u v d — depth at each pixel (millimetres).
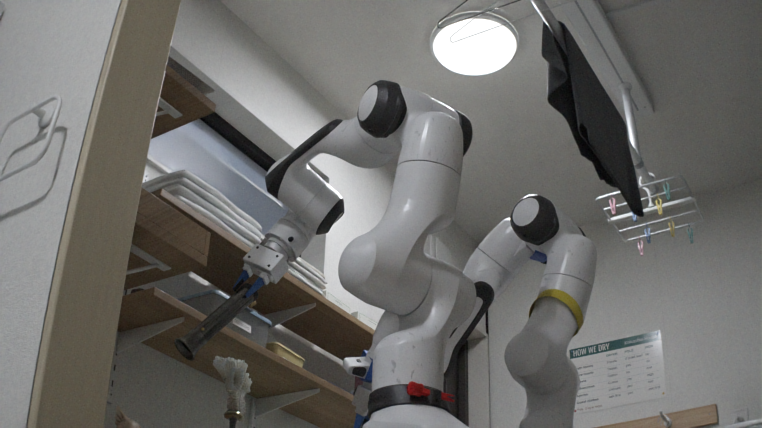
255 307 2523
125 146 1380
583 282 1783
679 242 3680
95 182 1303
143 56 1469
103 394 1210
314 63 3064
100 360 1223
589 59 2981
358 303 3082
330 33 2924
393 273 1347
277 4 2803
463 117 1598
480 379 3877
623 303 3707
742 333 3336
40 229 1282
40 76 1525
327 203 1866
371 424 1270
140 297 1872
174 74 1604
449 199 1437
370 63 3056
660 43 2880
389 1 2779
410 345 1318
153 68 1486
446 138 1458
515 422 3738
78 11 1559
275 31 2920
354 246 1361
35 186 1350
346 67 3079
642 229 3812
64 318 1183
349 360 2013
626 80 2984
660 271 3673
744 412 3179
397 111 1508
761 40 2815
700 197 3714
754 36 2801
